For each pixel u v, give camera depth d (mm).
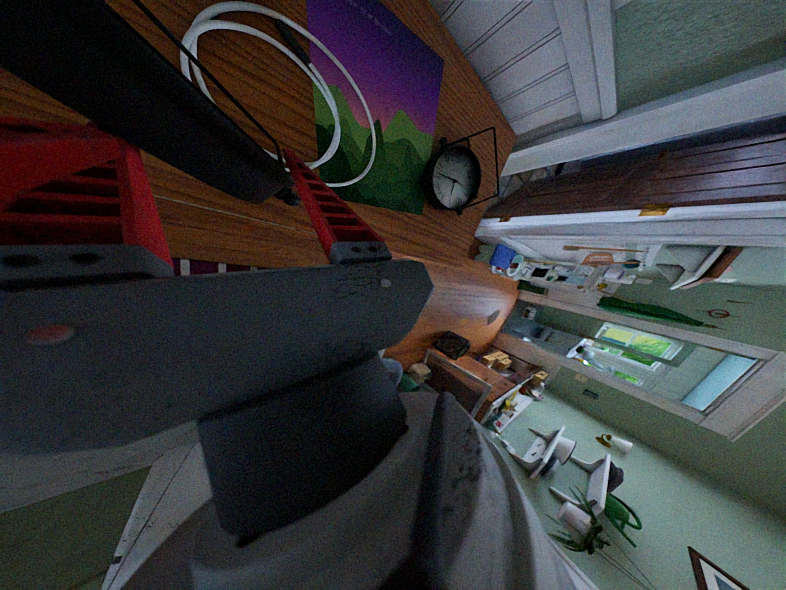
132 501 662
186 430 422
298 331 60
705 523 1338
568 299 2610
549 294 2779
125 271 51
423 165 363
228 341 51
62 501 632
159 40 170
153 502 225
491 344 3344
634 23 261
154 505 223
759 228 744
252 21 192
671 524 1287
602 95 347
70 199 54
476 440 51
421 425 58
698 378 3456
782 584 1090
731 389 1718
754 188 770
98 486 681
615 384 2218
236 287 58
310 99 239
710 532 1287
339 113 261
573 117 415
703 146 1320
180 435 419
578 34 276
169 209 689
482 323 2733
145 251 56
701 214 837
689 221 866
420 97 309
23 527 569
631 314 2013
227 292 56
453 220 472
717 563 1126
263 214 262
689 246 1006
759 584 1070
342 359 63
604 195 1157
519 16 276
